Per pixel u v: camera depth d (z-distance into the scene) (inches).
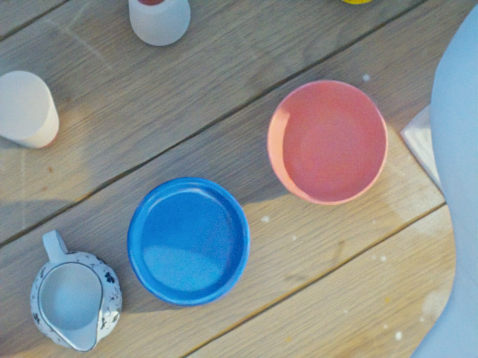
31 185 48.47
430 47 48.80
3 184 48.51
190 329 47.39
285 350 47.15
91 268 45.24
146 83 48.95
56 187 48.42
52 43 49.33
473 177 19.72
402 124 48.35
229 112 48.72
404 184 47.98
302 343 47.17
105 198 48.29
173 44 49.16
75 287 47.56
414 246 47.60
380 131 46.59
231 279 43.81
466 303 22.66
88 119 48.80
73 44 49.30
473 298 22.39
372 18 49.06
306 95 47.16
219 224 44.25
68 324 47.30
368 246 47.71
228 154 48.40
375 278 47.46
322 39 48.99
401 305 47.26
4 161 48.65
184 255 44.12
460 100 19.58
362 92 46.48
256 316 47.41
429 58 48.73
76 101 48.93
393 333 47.11
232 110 48.72
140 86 48.94
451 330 22.99
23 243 48.12
